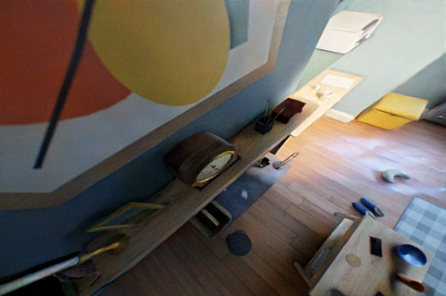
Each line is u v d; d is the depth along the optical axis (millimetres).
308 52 543
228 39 245
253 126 689
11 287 256
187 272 1321
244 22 241
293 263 1278
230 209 1557
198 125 415
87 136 208
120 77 181
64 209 312
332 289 894
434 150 1678
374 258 950
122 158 286
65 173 228
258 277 1254
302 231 1396
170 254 1408
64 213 321
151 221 510
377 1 1012
